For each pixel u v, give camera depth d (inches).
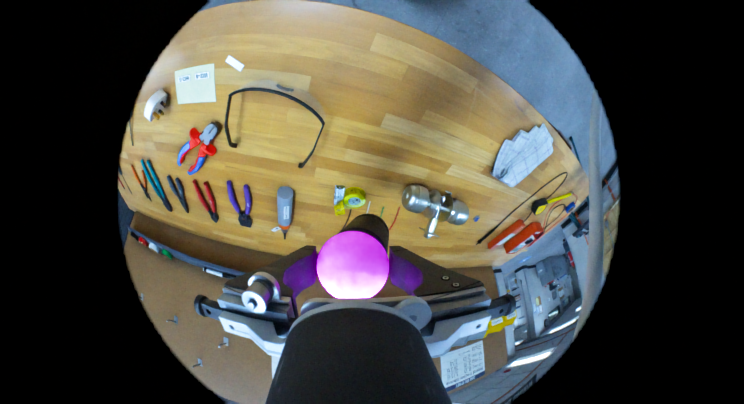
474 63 8.94
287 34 7.49
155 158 11.58
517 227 23.08
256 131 11.95
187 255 18.62
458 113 11.73
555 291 186.12
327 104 11.11
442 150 14.13
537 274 201.33
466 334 3.03
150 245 15.80
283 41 7.76
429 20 30.19
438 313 3.25
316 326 2.11
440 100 11.07
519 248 27.96
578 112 40.68
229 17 5.58
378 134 12.98
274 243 24.18
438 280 4.25
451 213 16.30
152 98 6.13
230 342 16.45
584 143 51.50
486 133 12.86
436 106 11.40
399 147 13.87
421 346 2.03
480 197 18.73
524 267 193.42
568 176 16.61
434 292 3.75
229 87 9.13
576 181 17.44
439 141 13.51
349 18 7.23
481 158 14.75
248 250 25.54
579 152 56.14
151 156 11.24
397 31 7.86
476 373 21.96
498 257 34.83
